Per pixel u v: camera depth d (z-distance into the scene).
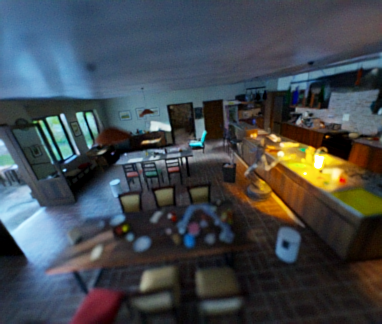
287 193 3.254
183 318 1.841
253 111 8.447
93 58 1.229
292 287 2.007
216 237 1.945
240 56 1.774
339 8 0.855
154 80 3.020
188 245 1.843
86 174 6.016
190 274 2.287
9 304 2.177
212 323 1.774
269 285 2.054
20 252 2.867
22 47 0.882
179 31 0.912
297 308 1.814
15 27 0.676
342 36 1.431
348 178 2.524
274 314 1.788
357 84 3.572
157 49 1.191
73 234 2.068
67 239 3.161
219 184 4.450
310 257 2.327
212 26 0.896
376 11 0.954
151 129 8.403
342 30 1.252
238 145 6.341
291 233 2.246
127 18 0.708
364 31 1.352
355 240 1.989
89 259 1.852
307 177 2.677
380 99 3.727
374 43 1.919
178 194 4.209
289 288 2.001
